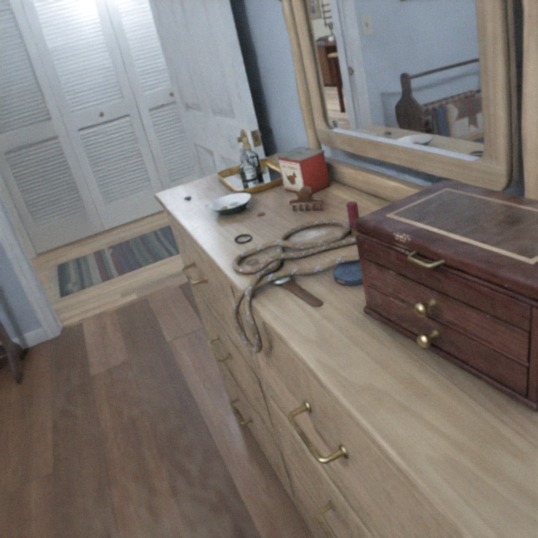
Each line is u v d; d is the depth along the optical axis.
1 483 1.738
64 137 3.724
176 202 1.398
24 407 2.135
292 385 0.816
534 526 0.384
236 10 1.655
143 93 3.852
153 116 3.944
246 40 1.674
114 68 3.702
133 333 2.519
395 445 0.492
